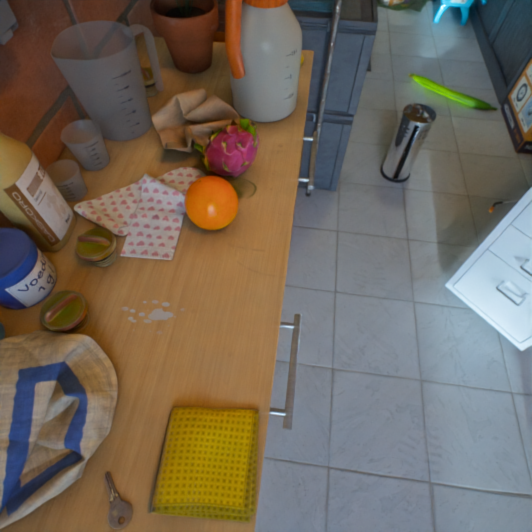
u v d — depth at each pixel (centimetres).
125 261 51.6
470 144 196.5
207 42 72.8
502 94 214.0
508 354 133.7
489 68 233.6
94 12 68.2
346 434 118.1
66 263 51.3
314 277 149.7
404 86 224.7
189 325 46.6
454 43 254.0
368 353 132.8
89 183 59.6
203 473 36.8
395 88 223.3
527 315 120.6
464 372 129.8
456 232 163.8
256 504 36.5
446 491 110.2
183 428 38.5
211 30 70.3
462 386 127.2
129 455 38.6
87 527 35.2
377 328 138.2
